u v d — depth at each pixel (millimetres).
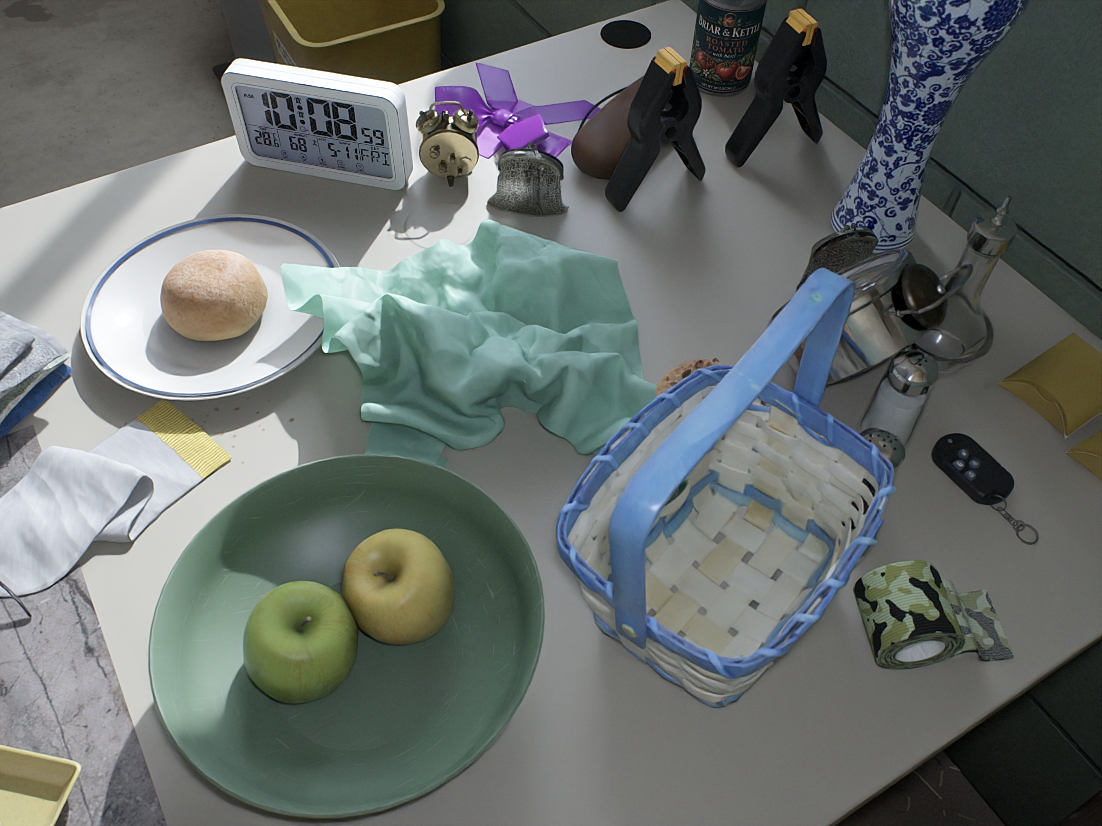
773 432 638
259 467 720
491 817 572
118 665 624
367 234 878
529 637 584
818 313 507
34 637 633
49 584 655
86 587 656
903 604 604
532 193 885
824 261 810
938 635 594
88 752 589
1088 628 654
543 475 721
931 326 690
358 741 591
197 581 605
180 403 755
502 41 1666
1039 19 785
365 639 632
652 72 820
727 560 675
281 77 850
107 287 808
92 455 708
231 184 916
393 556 600
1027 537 697
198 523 690
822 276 523
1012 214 884
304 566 651
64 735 595
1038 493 720
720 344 805
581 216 899
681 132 865
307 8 1925
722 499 704
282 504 642
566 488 714
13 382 707
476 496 631
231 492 706
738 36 963
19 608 646
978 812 1293
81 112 2186
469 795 579
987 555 687
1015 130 846
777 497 672
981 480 713
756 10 947
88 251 857
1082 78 773
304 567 651
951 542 693
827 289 516
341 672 582
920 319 683
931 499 715
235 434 738
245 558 634
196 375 762
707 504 702
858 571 677
